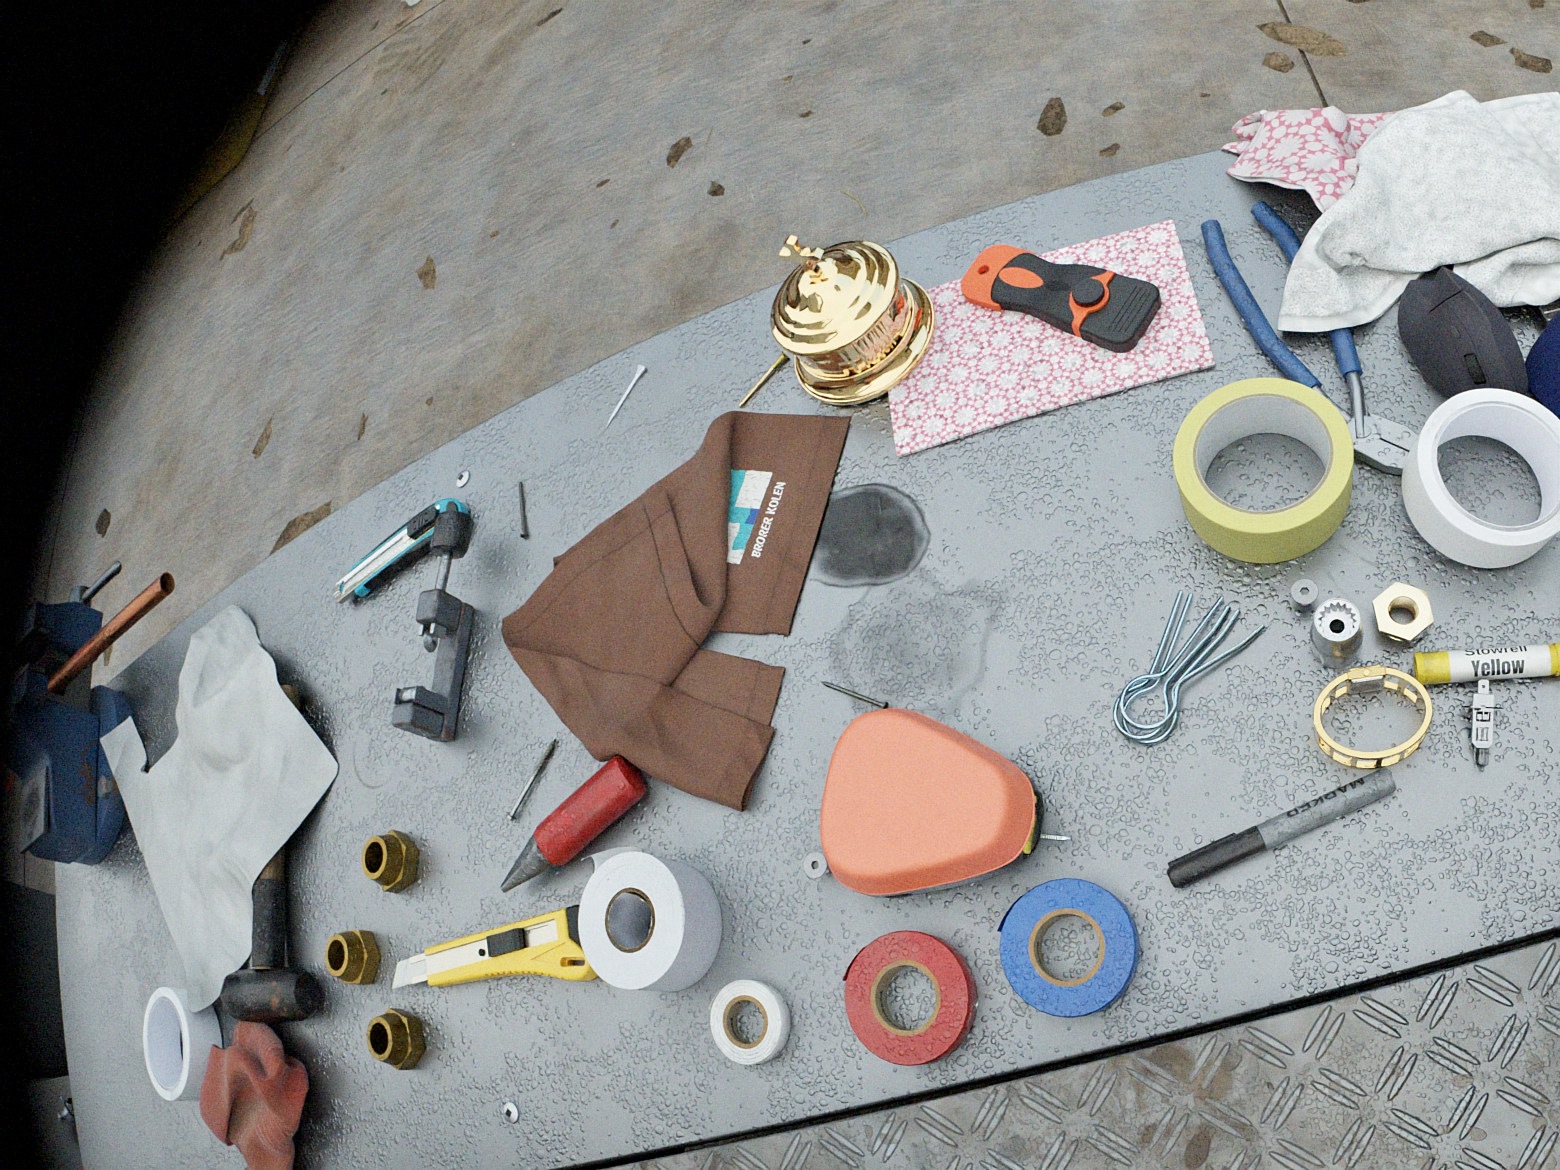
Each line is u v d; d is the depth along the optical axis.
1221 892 0.678
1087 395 0.718
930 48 1.696
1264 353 0.725
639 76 1.722
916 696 0.696
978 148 1.653
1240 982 0.671
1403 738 0.689
